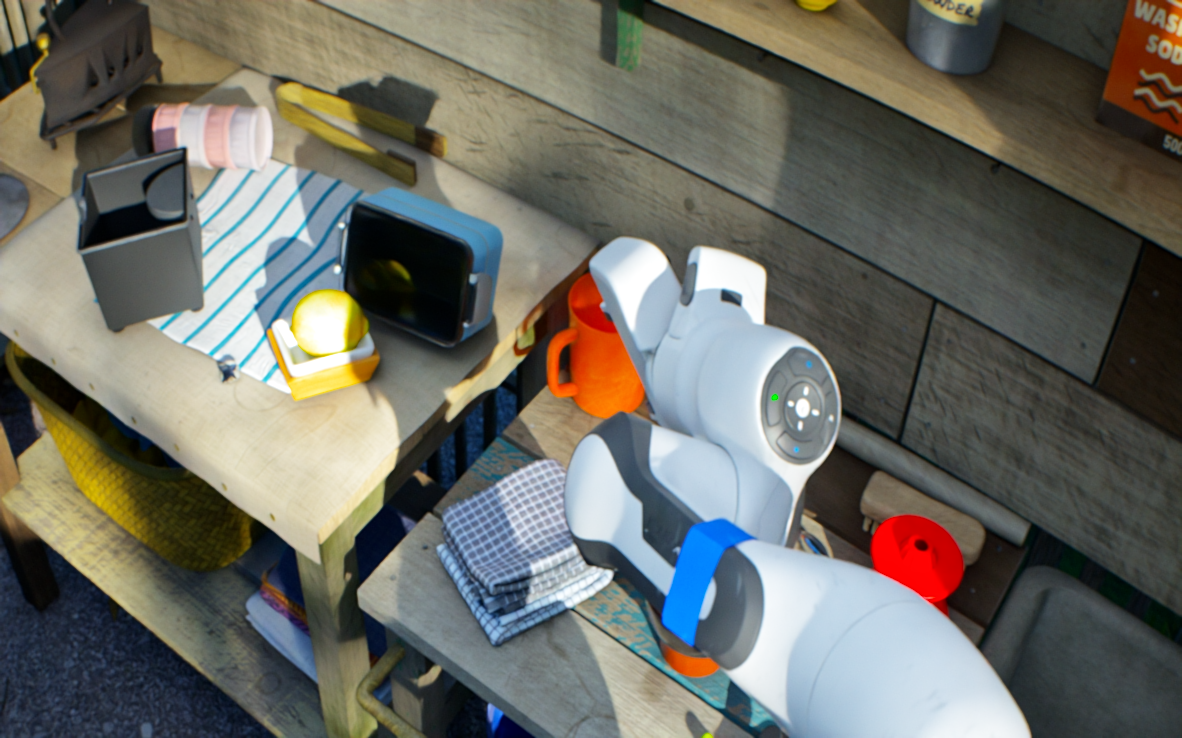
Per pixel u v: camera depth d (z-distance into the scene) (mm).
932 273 1412
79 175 1863
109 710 2384
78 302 1680
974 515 1519
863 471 1588
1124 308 1268
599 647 1453
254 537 2193
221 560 2161
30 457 2344
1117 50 1026
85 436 1997
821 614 729
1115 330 1427
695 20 1431
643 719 1400
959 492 1523
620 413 911
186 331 1632
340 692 1740
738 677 777
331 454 1506
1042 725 1621
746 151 1490
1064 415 1395
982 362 1433
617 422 901
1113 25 1102
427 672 1557
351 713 1775
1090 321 1305
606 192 1679
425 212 1535
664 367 989
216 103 1928
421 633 1471
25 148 1913
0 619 2511
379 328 1624
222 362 1600
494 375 1712
